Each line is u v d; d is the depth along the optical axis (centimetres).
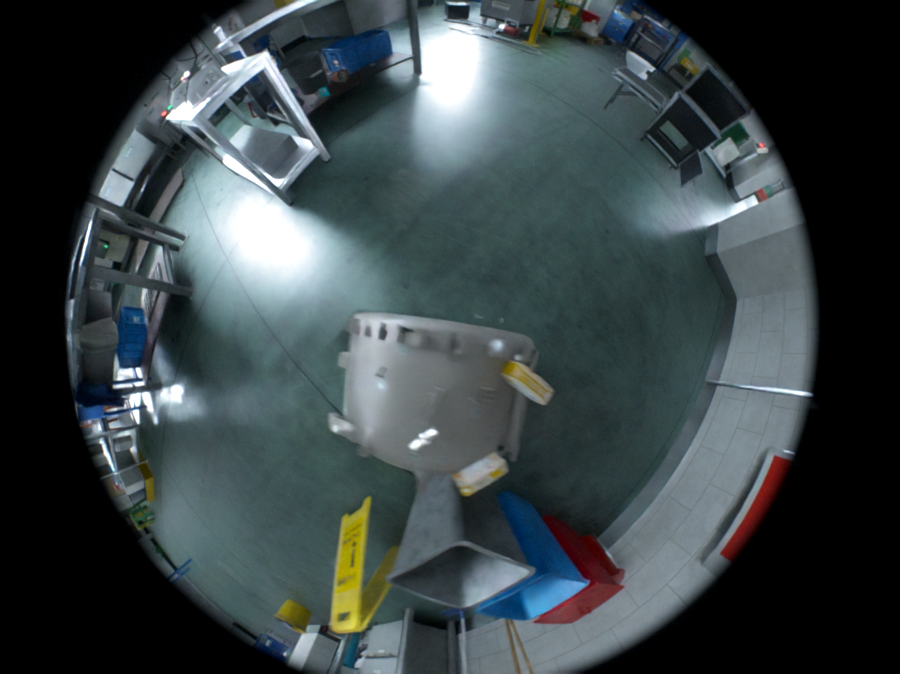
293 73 60.5
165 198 94.5
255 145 70.9
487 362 37.1
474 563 45.9
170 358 86.8
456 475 34.7
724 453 43.5
